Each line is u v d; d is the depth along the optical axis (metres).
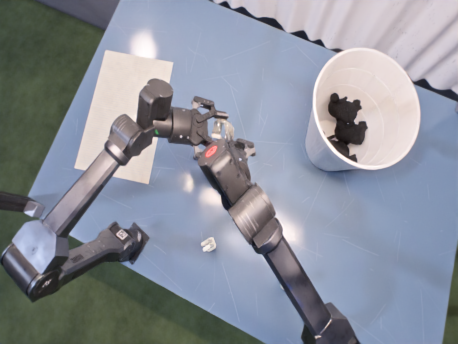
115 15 1.031
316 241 0.843
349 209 0.861
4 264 0.432
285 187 0.880
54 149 0.926
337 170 0.810
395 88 0.682
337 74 0.726
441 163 0.885
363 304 0.803
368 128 0.800
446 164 0.884
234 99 0.948
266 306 0.808
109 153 0.483
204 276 0.830
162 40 1.004
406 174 0.880
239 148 0.580
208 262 0.838
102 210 0.879
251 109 0.939
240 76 0.966
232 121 0.932
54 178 0.905
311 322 0.392
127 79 0.974
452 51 0.803
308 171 0.889
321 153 0.723
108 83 0.972
